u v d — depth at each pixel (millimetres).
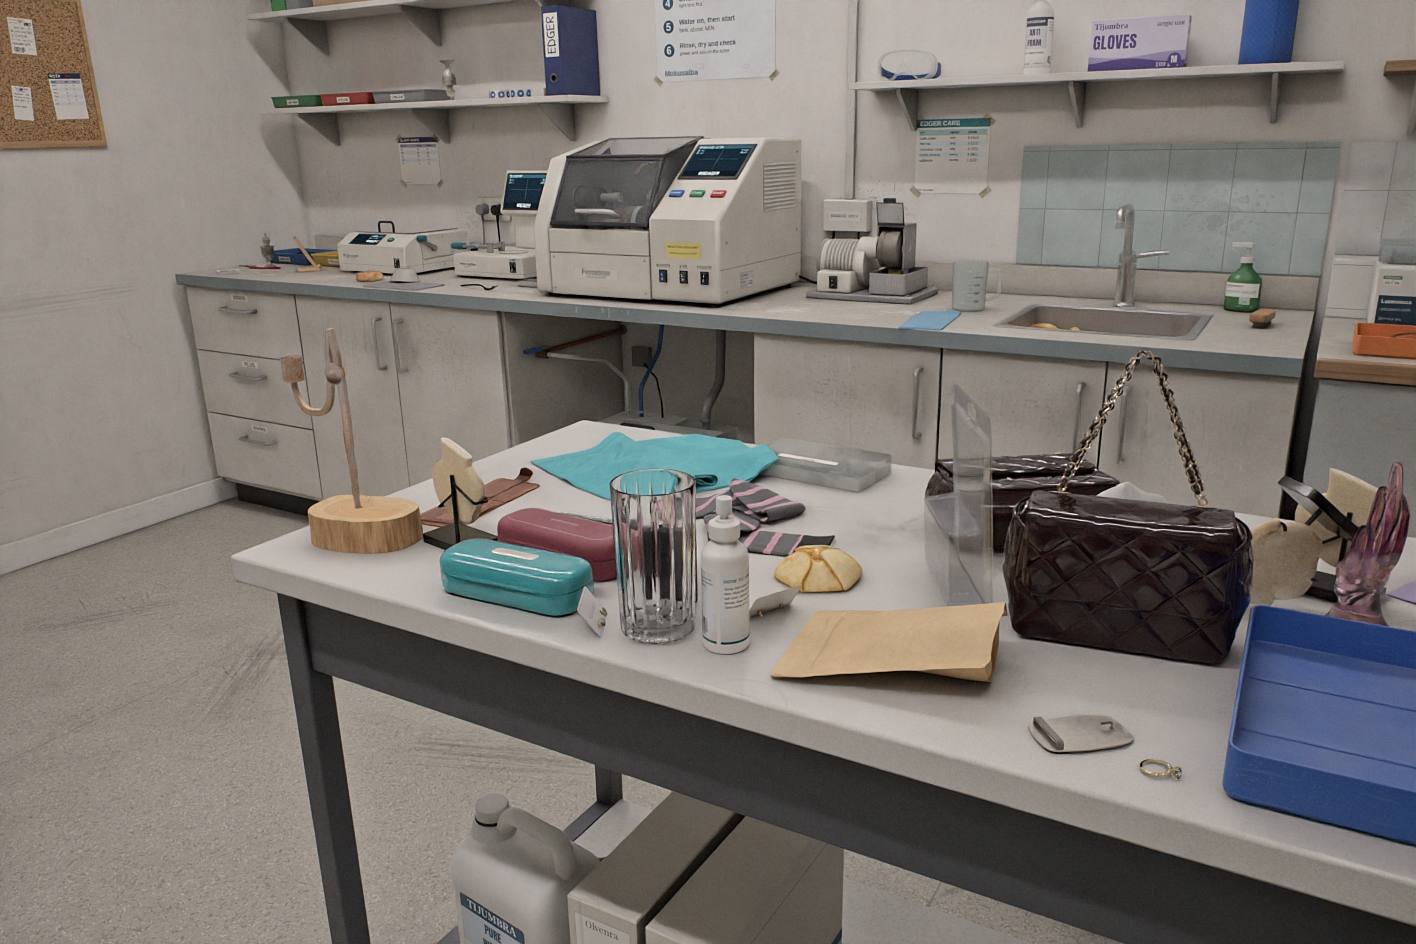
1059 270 2859
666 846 1344
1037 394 2378
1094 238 2801
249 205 4098
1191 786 733
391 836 2131
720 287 2773
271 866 2050
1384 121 2423
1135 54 2543
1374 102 2422
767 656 929
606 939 1248
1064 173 2795
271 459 3877
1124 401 2247
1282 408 2133
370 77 3948
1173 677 879
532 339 3268
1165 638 899
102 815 2217
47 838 2147
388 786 2296
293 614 1203
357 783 2310
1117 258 2786
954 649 851
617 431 1649
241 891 1983
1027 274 2905
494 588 1032
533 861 1344
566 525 1127
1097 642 922
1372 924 692
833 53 3031
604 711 1001
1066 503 917
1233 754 708
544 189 3034
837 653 897
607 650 945
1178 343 2227
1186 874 748
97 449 3714
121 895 1979
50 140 3431
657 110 3371
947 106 2909
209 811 2223
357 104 3760
